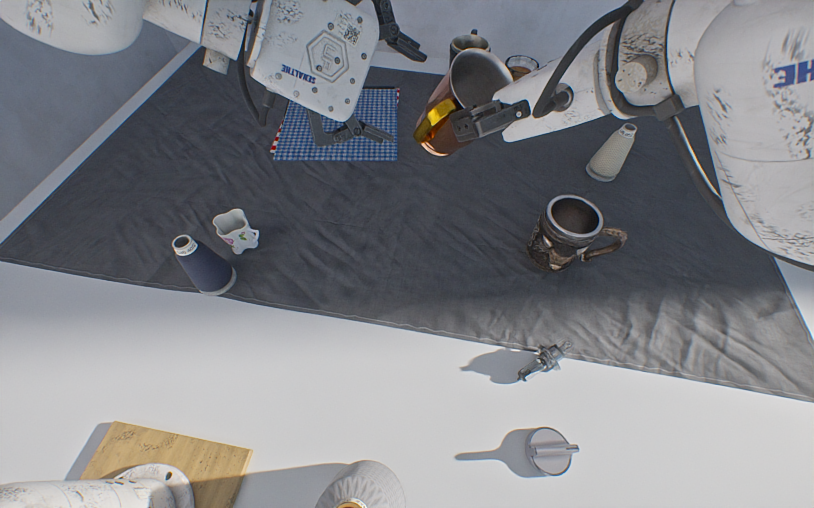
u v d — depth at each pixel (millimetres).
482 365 501
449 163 732
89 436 441
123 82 1047
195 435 445
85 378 480
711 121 156
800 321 549
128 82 1063
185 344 509
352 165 723
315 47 308
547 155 753
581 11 926
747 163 153
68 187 672
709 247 626
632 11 225
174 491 395
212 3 257
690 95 214
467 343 519
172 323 526
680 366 506
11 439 438
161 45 1159
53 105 874
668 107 216
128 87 1065
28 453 430
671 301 564
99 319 527
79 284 559
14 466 422
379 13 344
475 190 691
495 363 503
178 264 582
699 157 760
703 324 543
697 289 577
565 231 500
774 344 527
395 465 431
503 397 478
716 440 454
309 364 497
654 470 434
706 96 149
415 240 620
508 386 486
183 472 414
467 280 577
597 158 693
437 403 472
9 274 566
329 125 788
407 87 884
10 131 797
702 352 518
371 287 566
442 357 507
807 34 111
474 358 507
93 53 207
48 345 504
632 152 764
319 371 492
